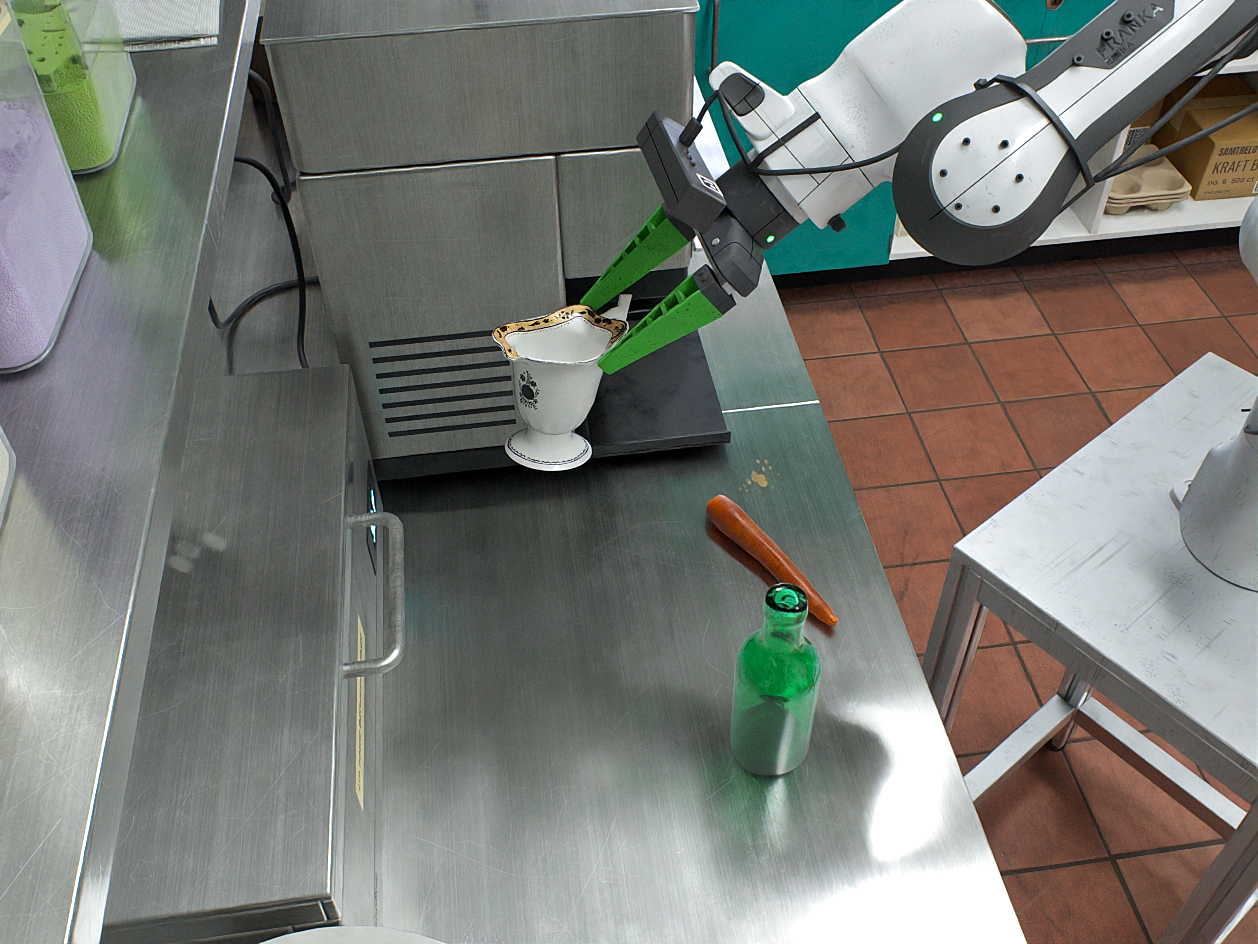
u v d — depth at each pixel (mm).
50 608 401
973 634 1311
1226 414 1361
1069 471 1300
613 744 971
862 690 1004
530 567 1104
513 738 976
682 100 928
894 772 949
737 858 900
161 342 501
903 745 966
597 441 1198
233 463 944
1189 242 2966
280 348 1334
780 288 2885
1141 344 2724
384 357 1061
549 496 1168
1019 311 2817
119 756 373
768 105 817
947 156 703
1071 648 1164
